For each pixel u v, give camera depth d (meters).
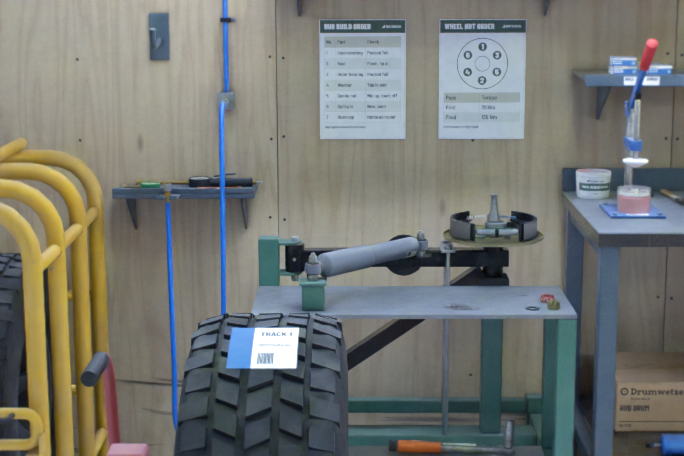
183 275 4.291
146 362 4.345
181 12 4.137
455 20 4.130
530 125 4.193
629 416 3.973
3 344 3.469
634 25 4.133
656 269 4.274
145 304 4.309
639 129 3.788
